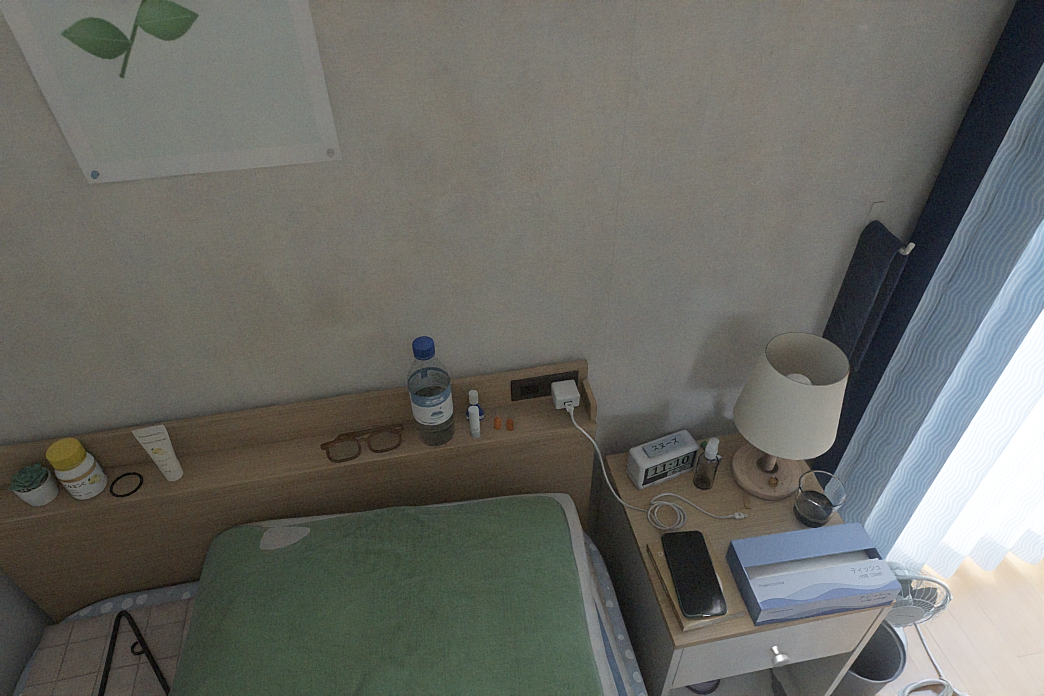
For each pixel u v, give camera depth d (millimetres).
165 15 740
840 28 900
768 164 1016
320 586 972
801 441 1112
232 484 1101
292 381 1112
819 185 1061
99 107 785
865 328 1202
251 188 884
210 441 1129
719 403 1371
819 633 1142
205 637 951
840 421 1403
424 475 1188
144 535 1146
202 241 920
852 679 1342
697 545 1158
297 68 798
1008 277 1079
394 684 880
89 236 886
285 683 886
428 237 983
